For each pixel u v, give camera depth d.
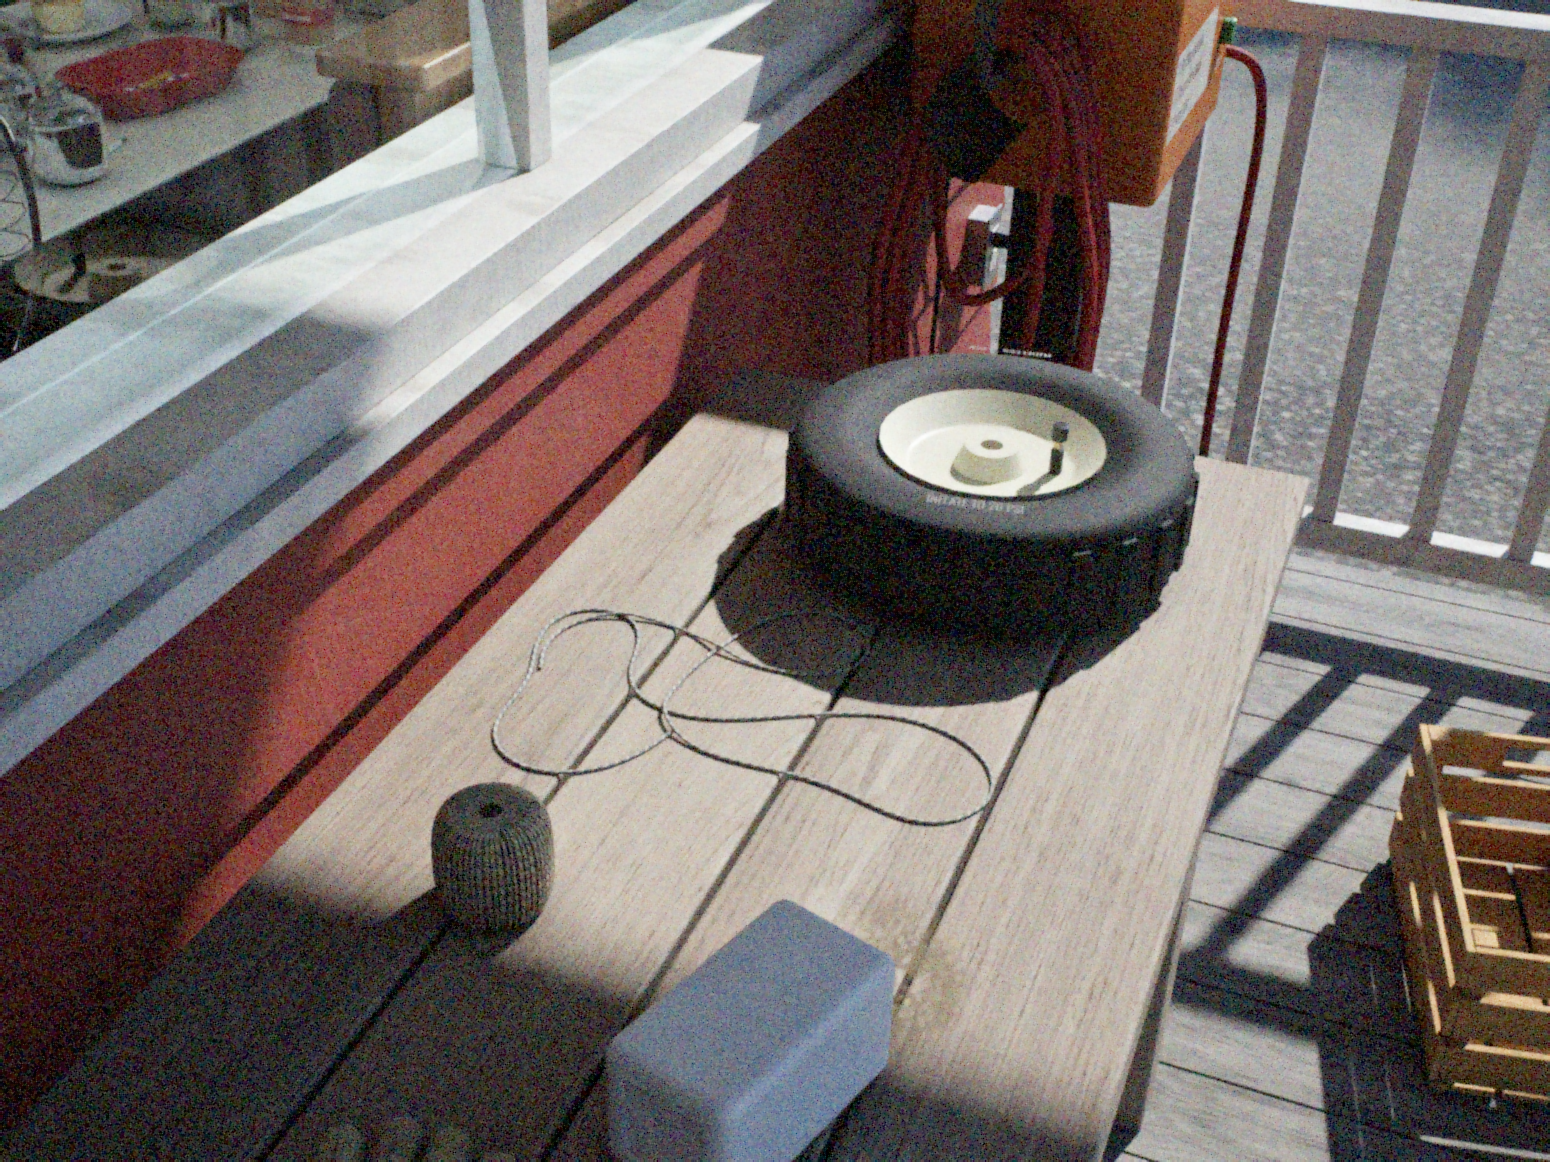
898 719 1.346
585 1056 1.066
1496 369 3.602
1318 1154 1.960
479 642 1.416
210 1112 1.026
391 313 1.296
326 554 1.246
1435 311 3.829
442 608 1.420
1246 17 2.446
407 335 1.304
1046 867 1.213
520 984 1.113
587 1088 1.056
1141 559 1.421
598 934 1.150
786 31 1.898
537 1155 1.007
